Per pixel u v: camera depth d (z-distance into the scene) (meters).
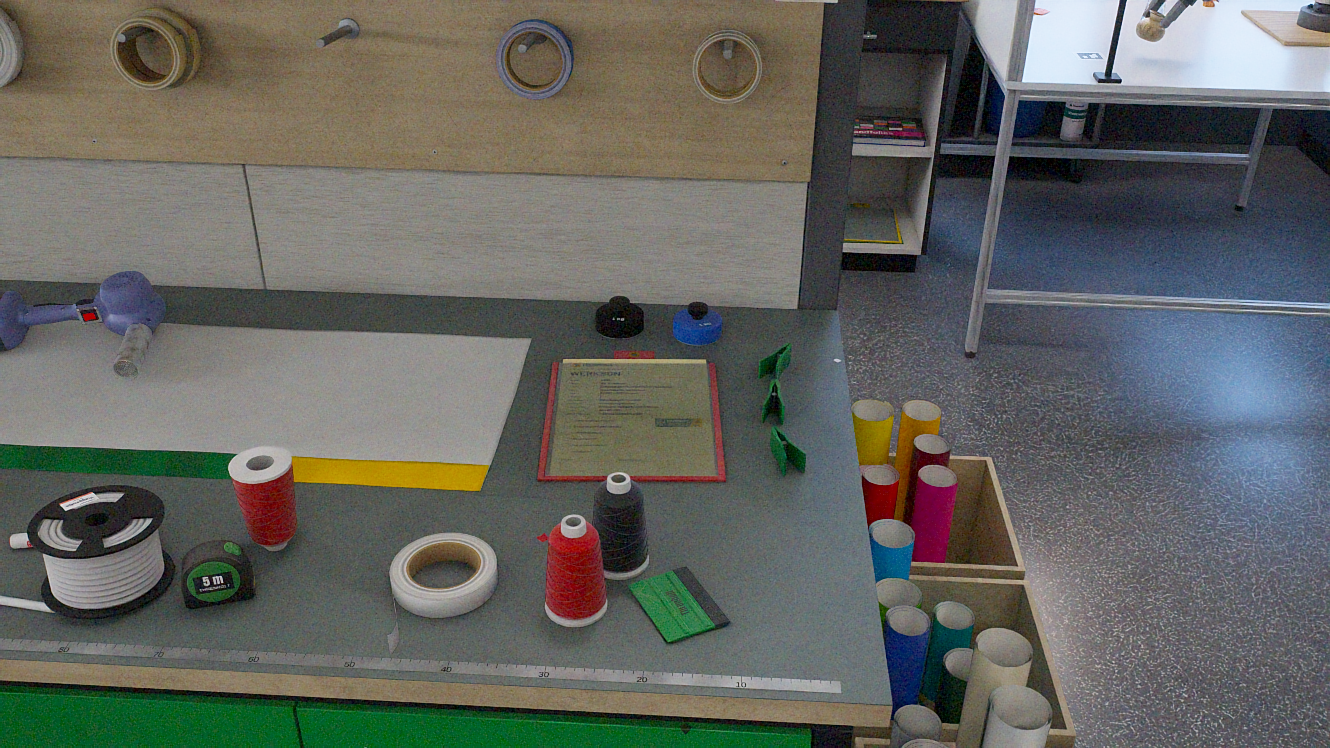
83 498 1.329
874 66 4.114
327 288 1.961
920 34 3.586
